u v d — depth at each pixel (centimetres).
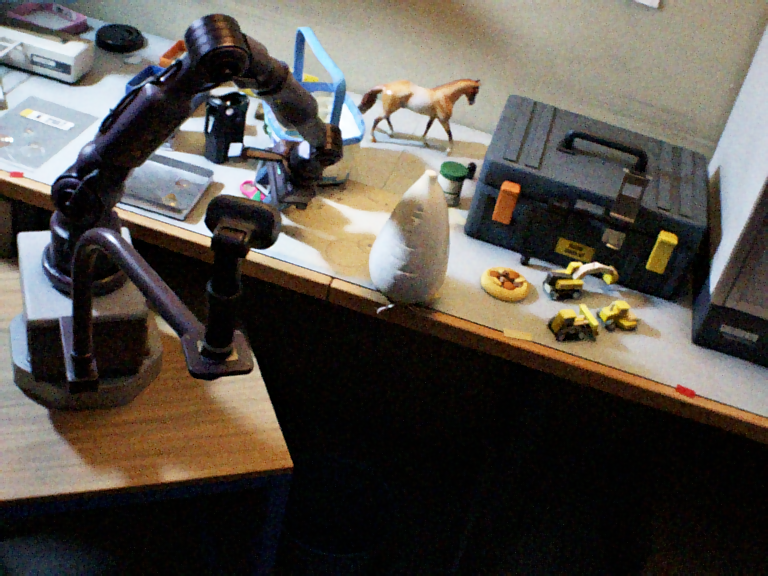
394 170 184.8
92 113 180.9
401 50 199.7
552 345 153.4
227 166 175.2
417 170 186.4
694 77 186.6
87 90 187.1
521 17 189.3
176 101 124.8
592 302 164.2
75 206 133.7
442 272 148.7
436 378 244.8
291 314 245.6
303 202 156.2
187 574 213.3
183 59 122.4
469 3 190.5
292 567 203.8
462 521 240.0
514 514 222.2
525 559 212.6
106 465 140.6
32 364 140.8
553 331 156.1
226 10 204.6
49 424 144.3
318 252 160.5
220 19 120.0
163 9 208.1
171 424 149.2
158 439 146.4
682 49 184.3
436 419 252.3
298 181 152.0
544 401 162.9
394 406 253.6
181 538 220.4
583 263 169.0
